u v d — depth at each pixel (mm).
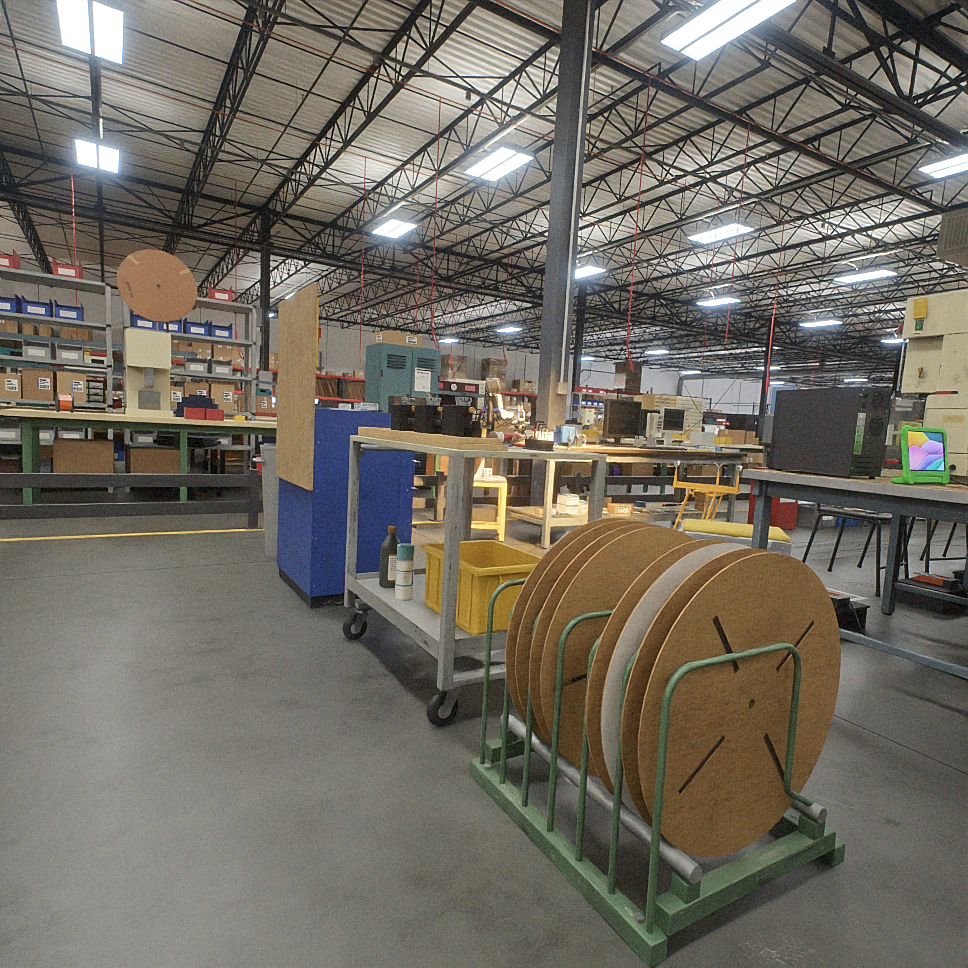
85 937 1076
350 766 1601
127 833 1326
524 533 5140
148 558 3631
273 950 1061
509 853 1316
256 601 2923
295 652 2331
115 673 2084
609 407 5094
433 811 1438
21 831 1324
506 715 1472
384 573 2388
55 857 1254
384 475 2953
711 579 1117
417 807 1450
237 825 1361
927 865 1379
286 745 1686
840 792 1628
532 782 1575
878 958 1127
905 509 2216
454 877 1240
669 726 1102
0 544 3797
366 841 1329
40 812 1384
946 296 2518
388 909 1154
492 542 2314
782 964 1096
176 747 1655
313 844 1312
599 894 1171
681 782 1136
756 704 1229
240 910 1139
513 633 1427
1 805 1405
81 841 1299
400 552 2224
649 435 5559
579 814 1239
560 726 1351
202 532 4455
